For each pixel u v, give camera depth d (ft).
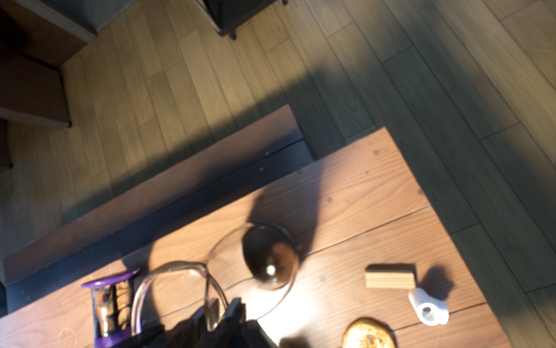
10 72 4.983
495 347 1.045
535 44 3.196
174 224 2.793
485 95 3.294
